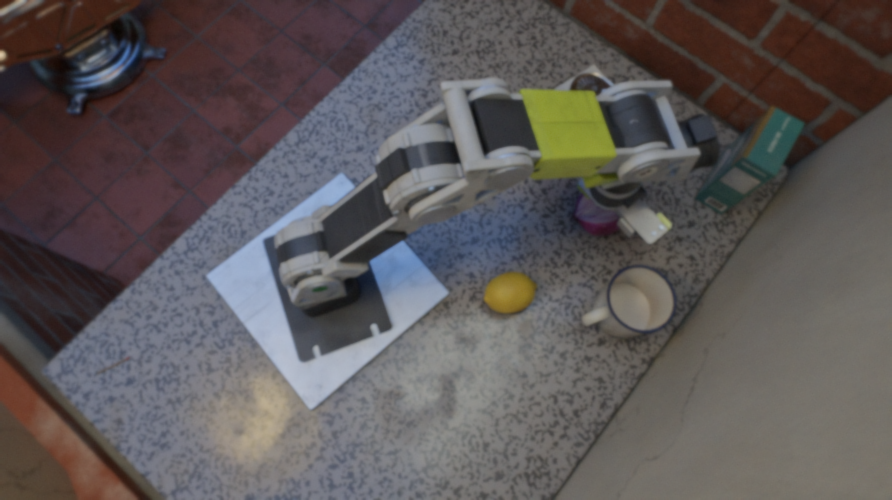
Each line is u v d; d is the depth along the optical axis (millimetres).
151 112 1779
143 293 751
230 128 1767
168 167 1726
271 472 689
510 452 699
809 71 700
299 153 812
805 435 328
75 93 1734
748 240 759
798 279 507
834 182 614
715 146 557
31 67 1741
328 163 808
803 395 361
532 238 779
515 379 725
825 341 385
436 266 766
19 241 1207
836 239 496
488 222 785
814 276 480
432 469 693
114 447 696
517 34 874
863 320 362
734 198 745
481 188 452
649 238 654
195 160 1734
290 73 1826
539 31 876
